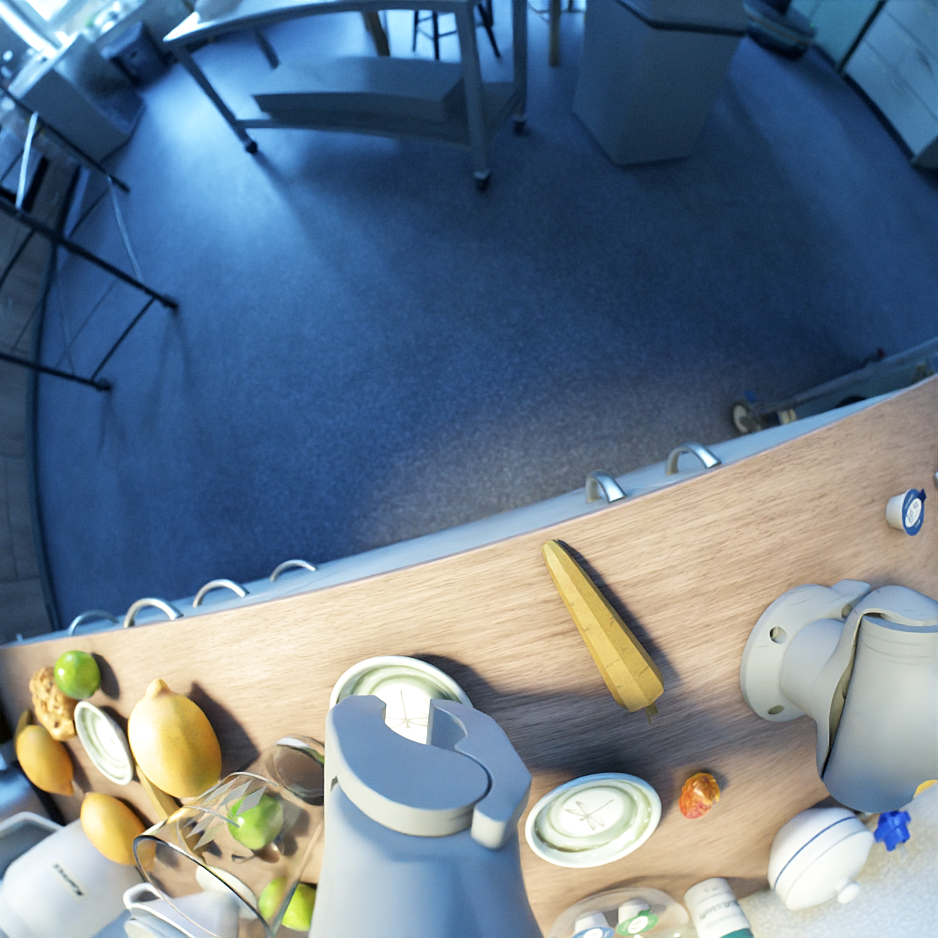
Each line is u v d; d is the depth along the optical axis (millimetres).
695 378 1097
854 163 1078
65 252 1463
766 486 232
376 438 1168
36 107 826
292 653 253
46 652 280
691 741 222
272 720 250
